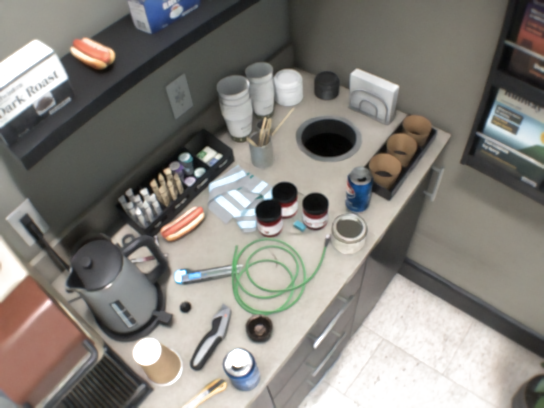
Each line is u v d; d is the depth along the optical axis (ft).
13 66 2.140
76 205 3.489
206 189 4.042
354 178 3.490
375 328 6.169
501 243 4.785
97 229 3.736
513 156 3.668
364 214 3.742
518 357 5.627
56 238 3.430
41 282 2.344
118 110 3.388
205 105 4.236
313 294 3.338
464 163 4.042
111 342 3.200
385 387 5.634
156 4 2.624
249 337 3.167
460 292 5.891
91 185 3.529
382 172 3.988
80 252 2.856
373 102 4.310
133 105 3.493
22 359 1.904
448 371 5.662
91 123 3.227
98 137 3.352
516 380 5.426
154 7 2.625
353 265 3.459
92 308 2.918
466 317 6.116
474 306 5.880
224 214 3.835
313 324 3.218
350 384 5.710
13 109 2.118
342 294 3.857
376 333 6.122
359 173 3.519
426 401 5.446
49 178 3.131
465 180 4.547
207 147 4.305
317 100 4.668
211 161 4.174
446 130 4.271
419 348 5.918
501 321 5.671
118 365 3.032
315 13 4.320
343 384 5.720
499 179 3.864
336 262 3.488
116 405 2.845
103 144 3.431
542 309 4.989
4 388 1.826
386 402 5.506
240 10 2.988
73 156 3.232
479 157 3.916
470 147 3.864
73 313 2.675
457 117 4.066
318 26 4.423
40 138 2.225
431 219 5.367
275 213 3.499
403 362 5.822
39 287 2.073
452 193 4.814
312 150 5.506
